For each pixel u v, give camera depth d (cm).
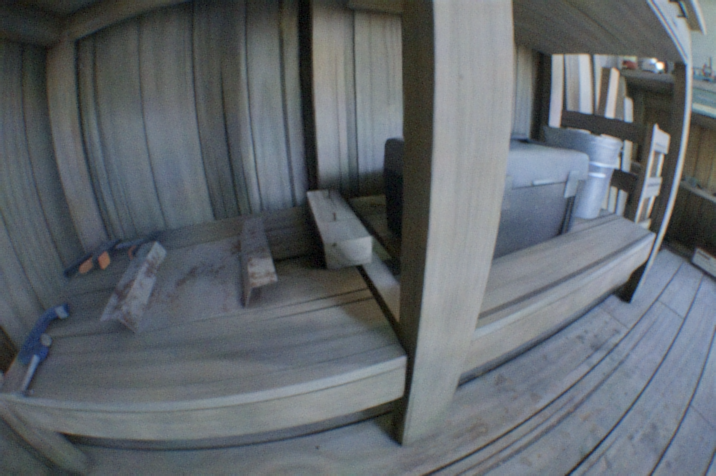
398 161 43.5
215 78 50.7
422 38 14.4
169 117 50.1
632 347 46.8
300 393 24.1
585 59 79.5
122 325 27.4
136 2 29.5
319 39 49.3
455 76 14.9
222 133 57.2
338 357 26.6
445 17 12.9
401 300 26.5
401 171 43.2
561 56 70.3
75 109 34.7
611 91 65.8
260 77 54.6
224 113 55.3
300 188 70.3
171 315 30.5
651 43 29.7
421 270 21.3
